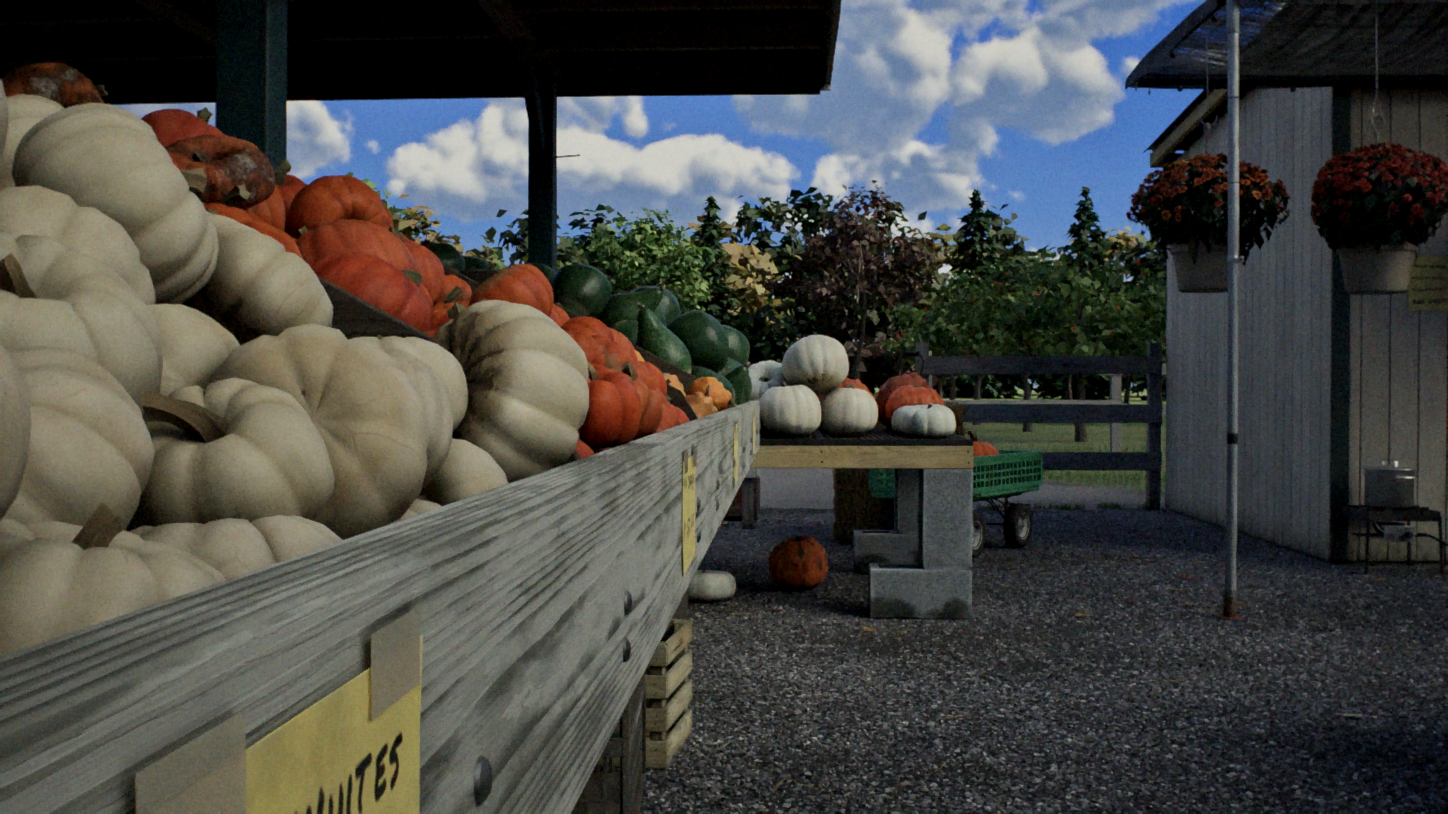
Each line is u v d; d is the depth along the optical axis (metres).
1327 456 7.123
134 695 0.249
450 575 0.484
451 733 0.485
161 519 0.547
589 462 0.956
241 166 1.358
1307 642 4.879
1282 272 7.792
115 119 0.763
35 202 0.681
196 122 1.627
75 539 0.401
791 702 3.975
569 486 0.752
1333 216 5.347
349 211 1.766
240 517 0.514
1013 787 3.126
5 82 1.377
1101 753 3.426
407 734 0.424
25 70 1.390
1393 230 5.209
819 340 5.622
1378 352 7.047
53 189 0.736
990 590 6.191
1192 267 5.678
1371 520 6.652
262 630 0.312
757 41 4.581
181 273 0.778
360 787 0.378
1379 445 7.055
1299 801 3.001
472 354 0.933
